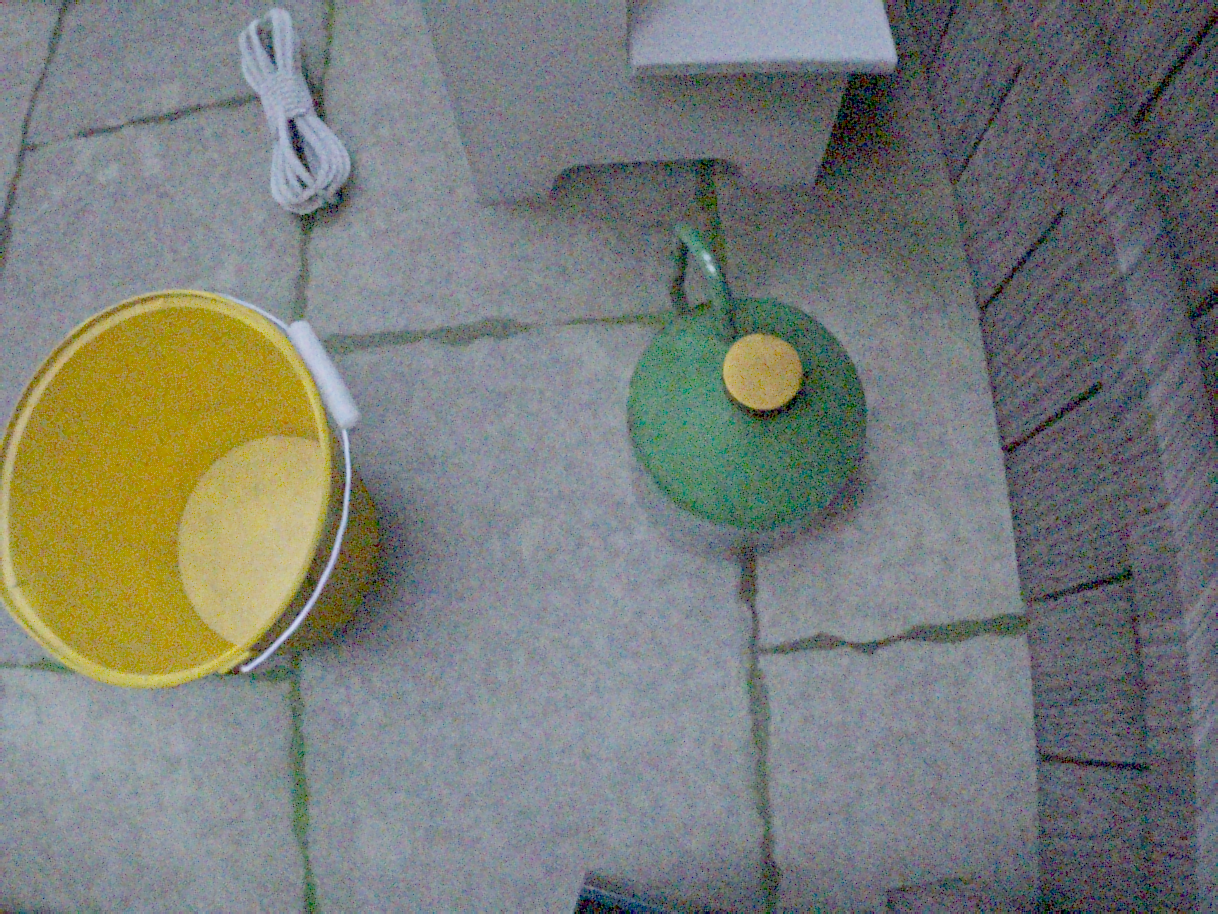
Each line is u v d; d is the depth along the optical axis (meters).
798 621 0.824
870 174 0.929
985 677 0.808
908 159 0.934
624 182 0.929
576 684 0.814
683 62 0.679
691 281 0.902
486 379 0.881
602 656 0.819
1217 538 0.474
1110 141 0.537
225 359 0.715
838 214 0.918
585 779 0.794
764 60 0.679
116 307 0.625
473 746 0.801
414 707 0.810
